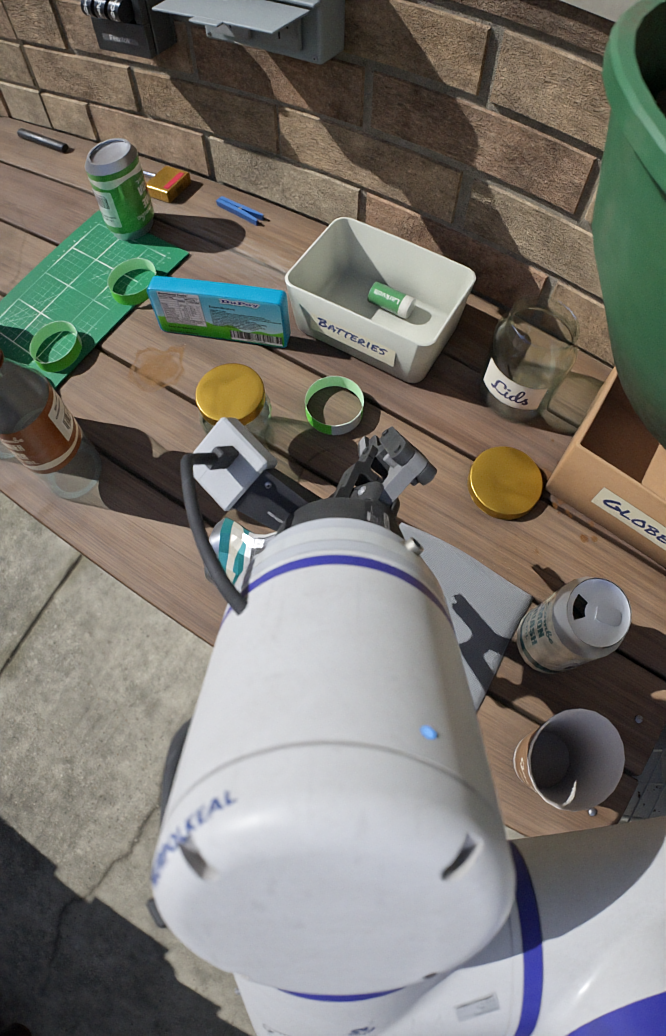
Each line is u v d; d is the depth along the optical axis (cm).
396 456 34.2
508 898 14.6
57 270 72.1
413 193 63.8
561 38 39.4
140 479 63.2
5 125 85.3
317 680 17.0
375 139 59.6
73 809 120.9
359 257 69.3
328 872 13.2
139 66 64.8
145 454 63.9
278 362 68.0
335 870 13.2
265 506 33.6
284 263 73.0
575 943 20.8
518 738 55.2
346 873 13.2
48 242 75.6
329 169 66.9
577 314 66.1
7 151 82.5
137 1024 104.5
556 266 61.9
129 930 112.3
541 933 21.2
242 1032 105.3
